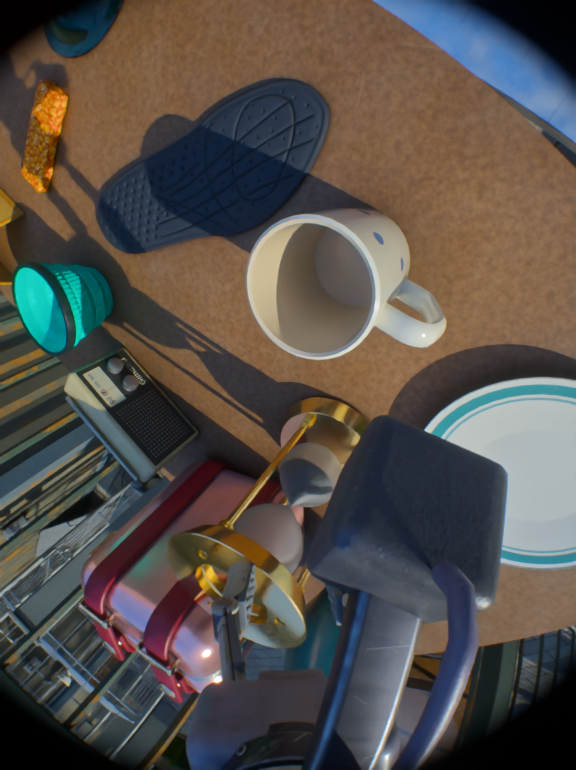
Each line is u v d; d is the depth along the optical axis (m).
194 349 0.401
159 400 0.445
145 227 0.348
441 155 0.217
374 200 0.249
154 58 0.276
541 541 0.285
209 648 0.267
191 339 0.396
